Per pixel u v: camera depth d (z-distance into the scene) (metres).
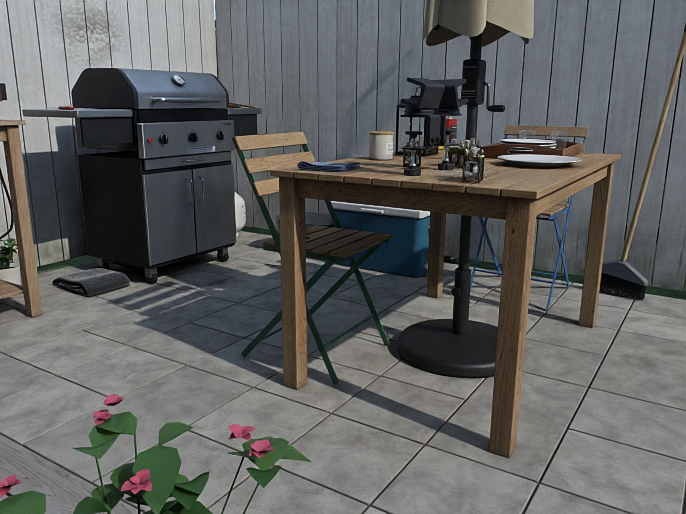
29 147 3.198
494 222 3.383
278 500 1.447
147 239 3.023
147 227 3.004
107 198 3.128
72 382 2.063
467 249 2.197
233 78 4.201
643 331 2.523
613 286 2.984
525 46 3.097
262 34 3.987
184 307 2.800
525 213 1.457
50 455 1.628
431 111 1.637
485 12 1.837
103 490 0.710
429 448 1.666
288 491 1.481
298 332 1.957
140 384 2.037
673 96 2.786
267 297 2.947
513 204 1.469
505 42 3.147
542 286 3.134
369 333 2.492
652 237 2.957
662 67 2.786
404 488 1.493
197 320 2.633
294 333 1.951
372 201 1.704
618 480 1.528
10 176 2.514
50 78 3.243
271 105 4.069
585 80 2.975
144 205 2.981
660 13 2.746
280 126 4.064
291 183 1.830
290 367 1.992
